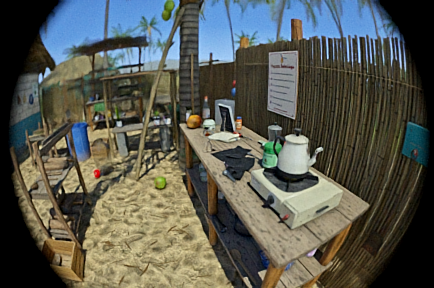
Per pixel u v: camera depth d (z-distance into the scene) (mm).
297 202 630
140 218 1751
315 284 967
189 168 2053
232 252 1012
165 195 2168
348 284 707
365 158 746
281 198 668
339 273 816
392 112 565
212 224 1285
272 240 573
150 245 1425
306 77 1102
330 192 664
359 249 719
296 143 711
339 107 886
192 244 1483
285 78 1264
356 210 645
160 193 2200
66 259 970
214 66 3542
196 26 2188
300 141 710
